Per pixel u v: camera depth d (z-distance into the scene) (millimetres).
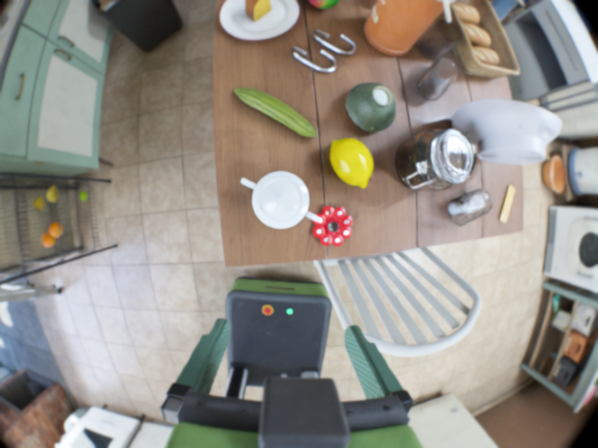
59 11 493
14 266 664
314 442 58
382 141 468
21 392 1116
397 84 455
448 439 920
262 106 426
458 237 493
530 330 1412
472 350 1387
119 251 1247
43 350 1318
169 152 1201
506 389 1484
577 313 936
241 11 425
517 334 1404
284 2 420
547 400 1078
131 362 1325
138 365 1328
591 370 612
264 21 430
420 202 482
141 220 1233
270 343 1033
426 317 507
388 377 127
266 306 1012
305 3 430
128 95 1154
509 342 1407
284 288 1094
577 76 416
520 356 1440
